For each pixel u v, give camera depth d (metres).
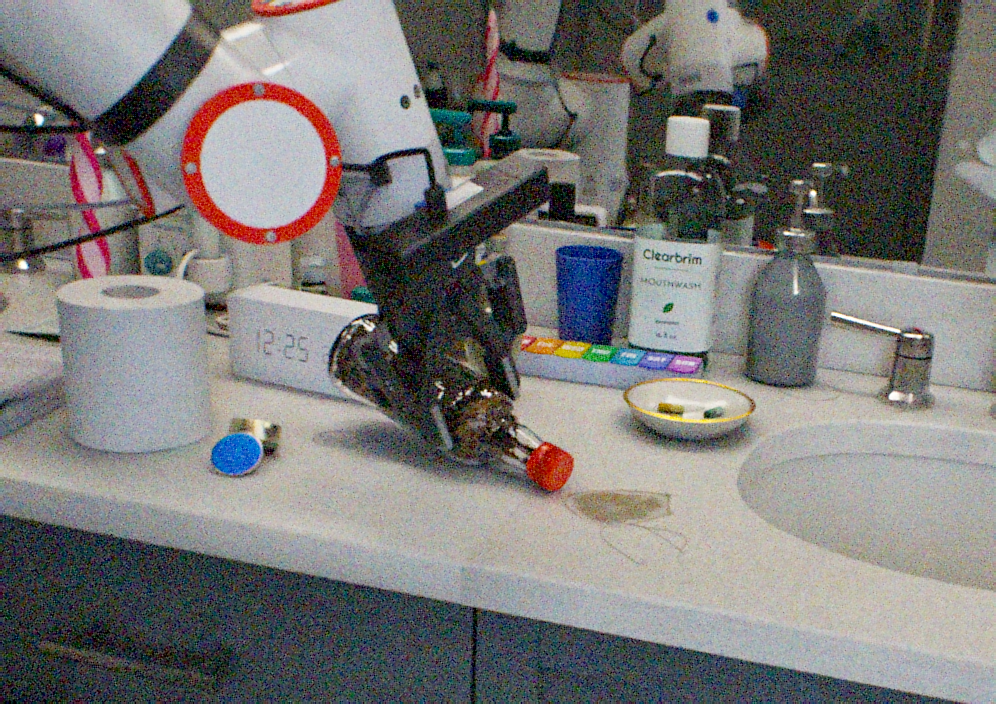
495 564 0.793
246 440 0.901
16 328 1.157
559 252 1.231
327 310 1.043
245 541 0.827
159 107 0.603
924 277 1.199
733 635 0.761
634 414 1.029
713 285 1.169
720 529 0.869
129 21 0.583
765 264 1.227
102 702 0.941
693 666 0.804
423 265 0.760
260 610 0.875
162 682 0.920
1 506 0.868
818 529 1.133
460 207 0.775
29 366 1.001
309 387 1.068
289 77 0.728
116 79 0.591
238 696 0.907
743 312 1.249
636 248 1.161
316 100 0.741
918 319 1.208
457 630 0.839
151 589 0.892
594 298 1.210
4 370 0.992
